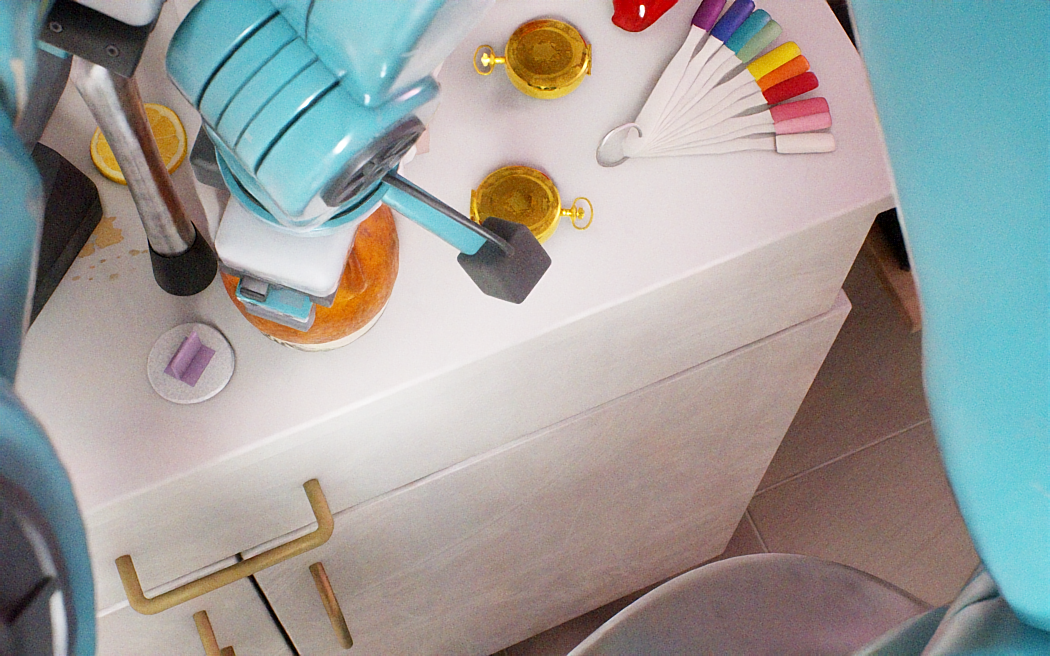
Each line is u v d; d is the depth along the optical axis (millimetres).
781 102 854
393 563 1074
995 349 340
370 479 898
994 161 316
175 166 827
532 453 984
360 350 790
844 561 1634
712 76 847
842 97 856
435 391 817
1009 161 314
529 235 583
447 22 432
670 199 828
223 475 783
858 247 900
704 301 870
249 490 830
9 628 222
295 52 465
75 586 247
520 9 875
